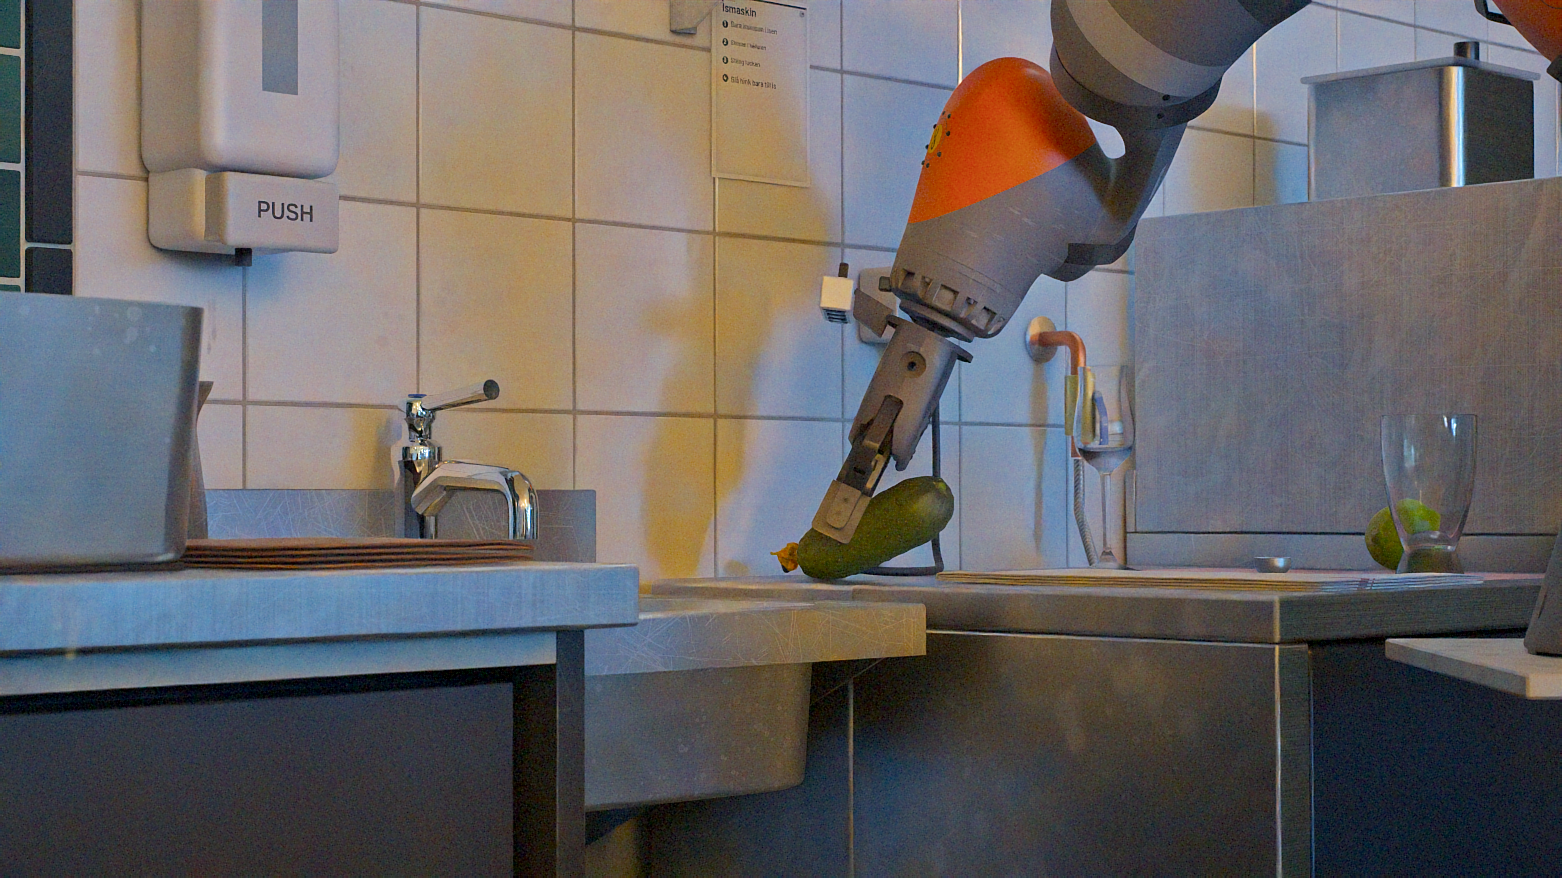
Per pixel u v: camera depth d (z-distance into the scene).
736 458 2.189
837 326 2.275
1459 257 2.285
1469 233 2.278
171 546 1.142
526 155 2.039
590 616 1.234
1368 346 2.348
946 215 1.993
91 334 1.107
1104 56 1.866
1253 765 1.670
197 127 1.741
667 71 2.143
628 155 2.112
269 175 1.787
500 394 2.017
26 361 1.085
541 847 1.279
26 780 1.107
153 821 1.148
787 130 2.231
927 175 2.018
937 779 1.860
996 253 1.989
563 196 2.064
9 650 1.029
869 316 2.029
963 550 2.383
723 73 2.181
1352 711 1.718
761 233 2.213
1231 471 2.452
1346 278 2.366
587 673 1.601
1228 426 2.455
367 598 1.146
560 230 2.061
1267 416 2.424
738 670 1.741
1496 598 1.840
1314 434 2.388
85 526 1.109
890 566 2.316
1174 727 1.714
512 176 2.029
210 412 1.839
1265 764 1.663
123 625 1.063
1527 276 2.238
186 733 1.160
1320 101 2.518
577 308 2.072
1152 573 1.980
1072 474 2.493
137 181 1.803
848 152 2.288
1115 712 1.748
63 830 1.118
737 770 1.743
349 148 1.924
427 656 1.219
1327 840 1.696
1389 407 2.332
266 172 1.777
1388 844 1.744
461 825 1.264
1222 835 1.686
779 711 1.769
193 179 1.761
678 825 2.052
